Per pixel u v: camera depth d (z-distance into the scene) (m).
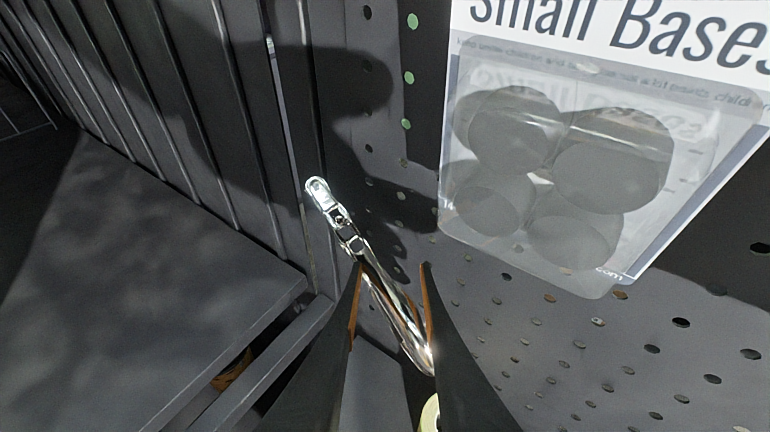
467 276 0.230
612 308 0.178
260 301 0.347
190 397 0.297
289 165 0.283
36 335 0.320
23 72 0.613
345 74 0.201
